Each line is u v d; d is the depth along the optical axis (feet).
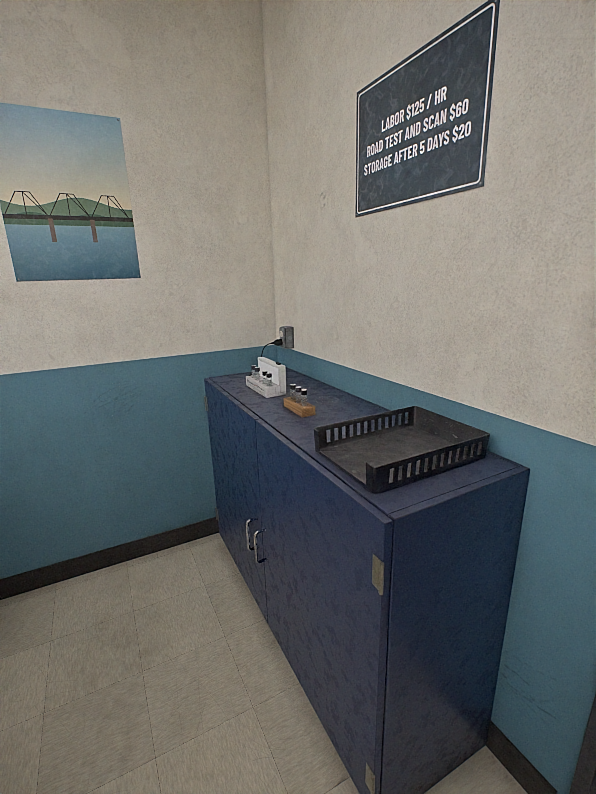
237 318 6.368
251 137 5.808
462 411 3.451
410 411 3.764
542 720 3.195
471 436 3.236
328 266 4.985
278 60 5.290
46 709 4.219
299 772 3.621
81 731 4.002
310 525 3.335
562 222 2.503
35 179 4.781
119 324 5.599
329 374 5.373
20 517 5.603
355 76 3.998
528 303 2.781
